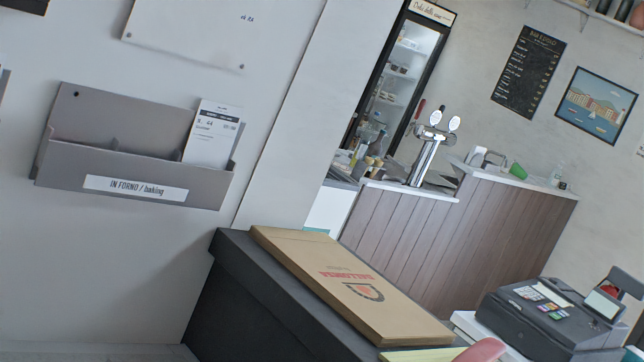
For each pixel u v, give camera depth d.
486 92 6.373
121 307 1.288
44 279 1.177
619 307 2.876
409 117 6.827
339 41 1.309
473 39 6.522
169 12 1.102
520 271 5.618
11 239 1.115
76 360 1.174
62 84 1.053
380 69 6.386
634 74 5.508
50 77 1.046
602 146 5.621
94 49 1.066
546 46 6.022
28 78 1.027
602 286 5.334
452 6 6.711
